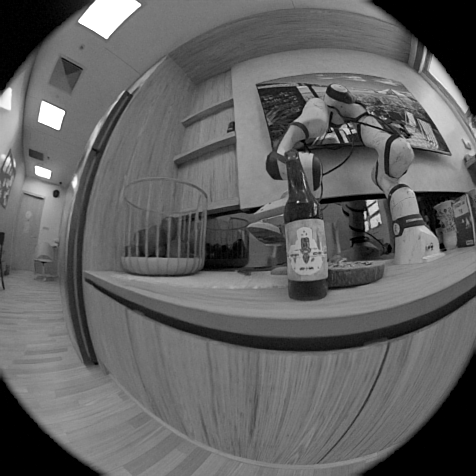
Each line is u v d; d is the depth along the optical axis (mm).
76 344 341
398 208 271
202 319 168
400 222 265
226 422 128
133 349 240
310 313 130
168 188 977
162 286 316
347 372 89
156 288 287
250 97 835
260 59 881
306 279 173
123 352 259
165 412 183
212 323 162
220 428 128
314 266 171
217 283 357
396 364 59
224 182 873
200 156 995
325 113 365
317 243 176
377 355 78
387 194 317
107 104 1216
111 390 284
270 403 115
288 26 437
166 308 195
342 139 500
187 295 242
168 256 451
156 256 469
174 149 1033
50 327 448
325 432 62
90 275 381
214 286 316
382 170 318
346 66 498
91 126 1459
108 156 552
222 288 311
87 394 186
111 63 624
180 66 976
